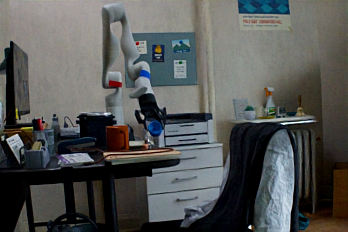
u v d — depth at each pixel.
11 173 1.125
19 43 2.610
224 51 2.996
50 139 1.524
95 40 2.747
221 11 2.982
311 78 3.204
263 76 3.086
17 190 1.871
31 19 2.626
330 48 3.171
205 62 2.959
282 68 3.129
